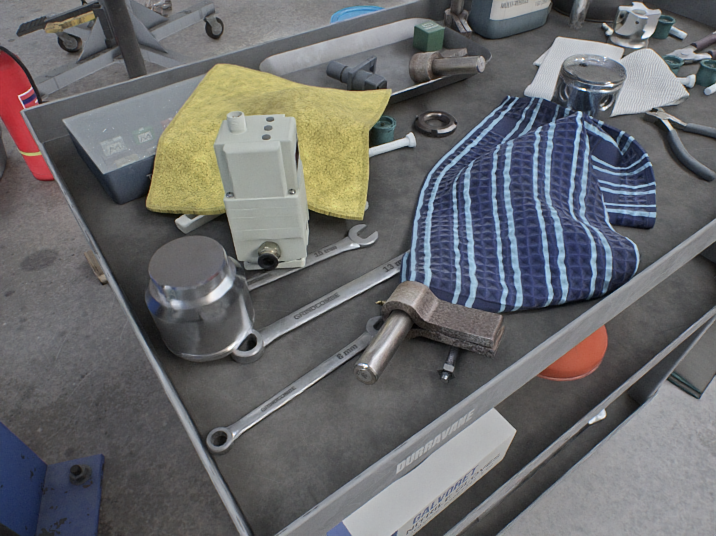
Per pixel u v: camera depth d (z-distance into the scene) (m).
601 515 1.063
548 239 0.371
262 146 0.319
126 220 0.428
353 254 0.405
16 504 0.963
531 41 0.670
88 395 1.235
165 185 0.429
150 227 0.423
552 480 0.975
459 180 0.433
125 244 0.409
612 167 0.480
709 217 0.439
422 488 0.525
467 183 0.427
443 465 0.541
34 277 1.487
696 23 0.715
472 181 0.426
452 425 0.288
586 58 0.512
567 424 0.654
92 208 0.438
